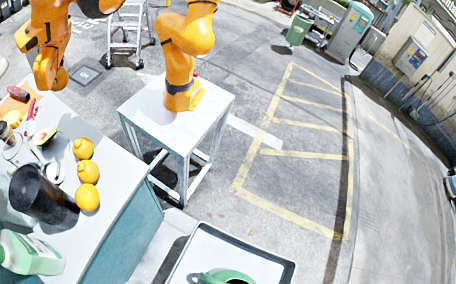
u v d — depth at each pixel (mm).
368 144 2432
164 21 511
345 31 3343
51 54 239
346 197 1796
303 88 2679
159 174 1428
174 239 1070
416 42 2398
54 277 249
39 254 200
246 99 2180
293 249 1368
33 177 254
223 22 3341
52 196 259
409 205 2020
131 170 491
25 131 378
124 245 569
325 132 2263
